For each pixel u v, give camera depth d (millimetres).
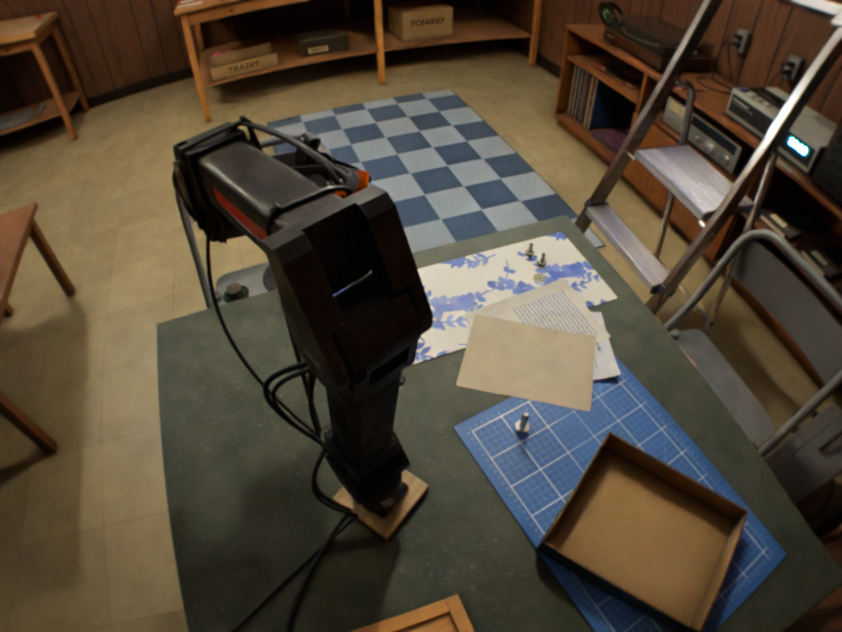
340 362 318
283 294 311
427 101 2988
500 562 585
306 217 303
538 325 846
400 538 608
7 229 1478
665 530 595
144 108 3148
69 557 1155
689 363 791
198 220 515
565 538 598
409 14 3064
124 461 1387
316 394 756
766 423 981
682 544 579
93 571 1138
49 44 2813
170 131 2850
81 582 1112
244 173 371
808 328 889
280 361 797
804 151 1393
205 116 2864
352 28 3461
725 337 1734
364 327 325
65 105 2895
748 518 597
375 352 331
